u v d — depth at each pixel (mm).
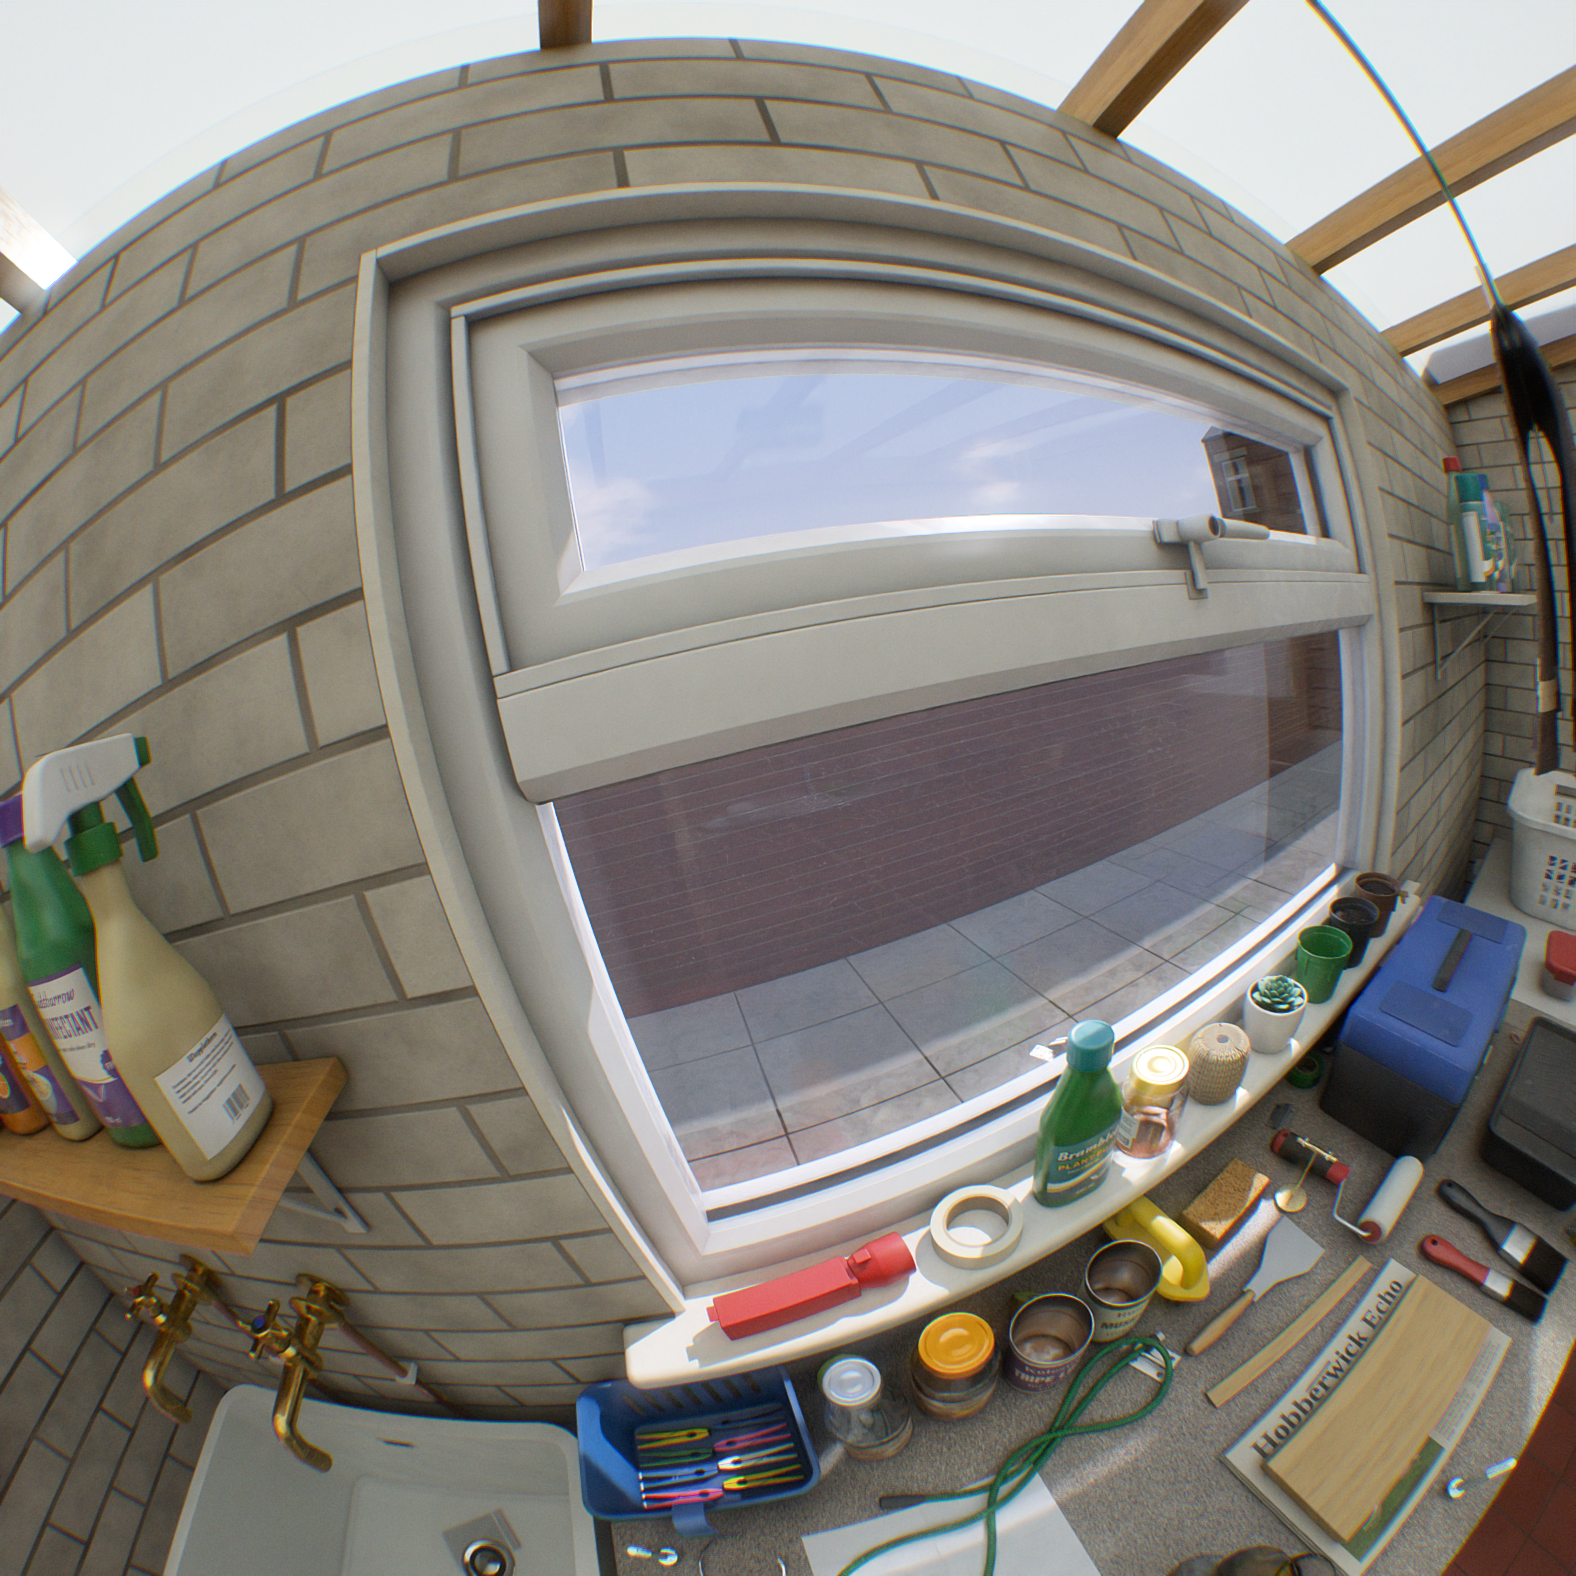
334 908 256
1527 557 511
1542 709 154
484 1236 314
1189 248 305
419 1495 262
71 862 120
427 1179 295
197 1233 110
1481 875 670
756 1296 354
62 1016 120
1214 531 352
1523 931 302
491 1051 292
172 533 184
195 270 127
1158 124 242
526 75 153
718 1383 331
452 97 144
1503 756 756
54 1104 116
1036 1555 124
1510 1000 343
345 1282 291
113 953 131
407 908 268
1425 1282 147
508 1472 304
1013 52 193
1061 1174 388
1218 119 193
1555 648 162
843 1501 224
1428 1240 186
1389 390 451
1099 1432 225
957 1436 272
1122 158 267
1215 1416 183
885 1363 375
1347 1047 415
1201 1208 403
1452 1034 282
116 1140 136
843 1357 366
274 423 193
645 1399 319
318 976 258
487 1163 304
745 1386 337
